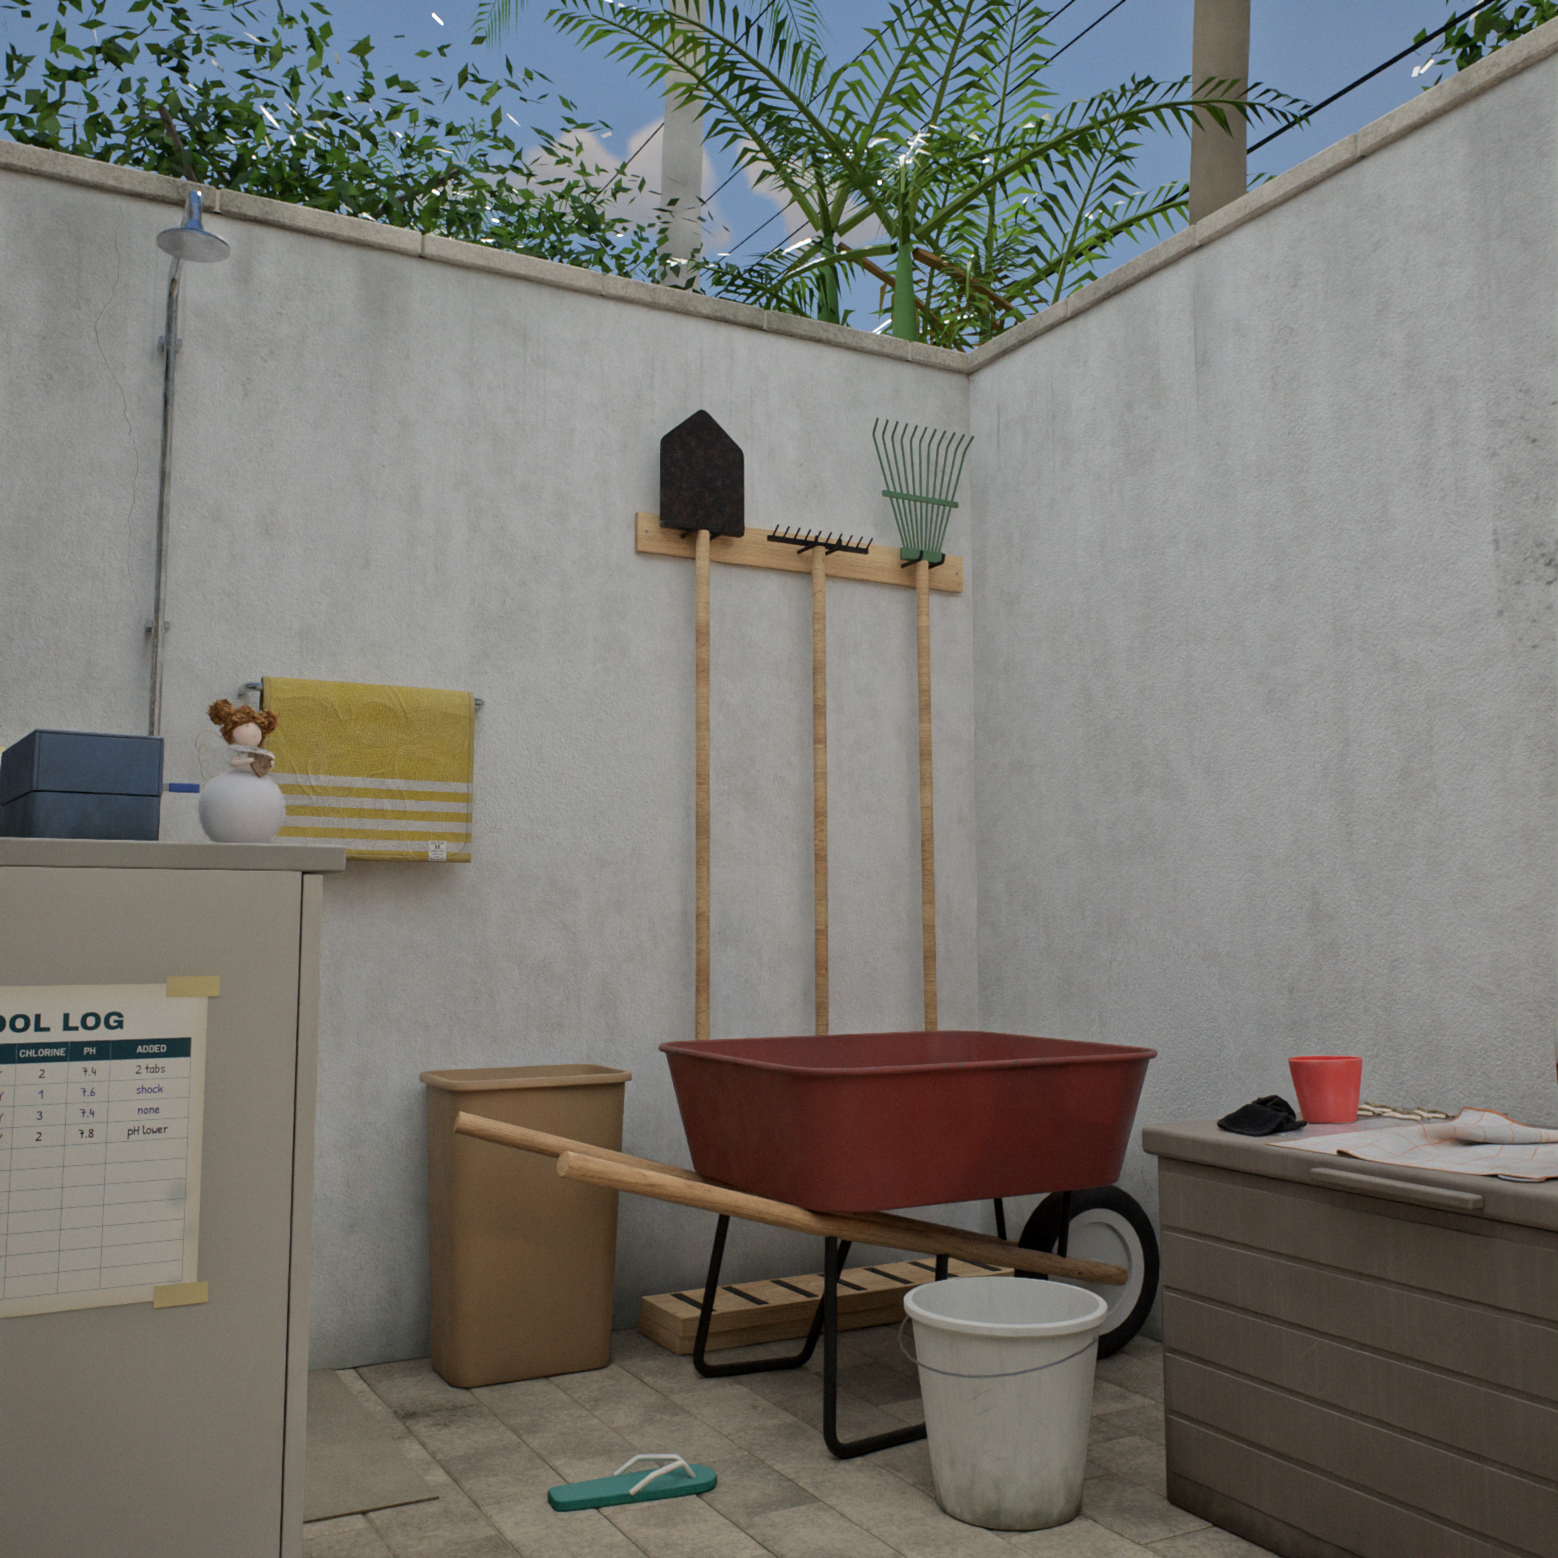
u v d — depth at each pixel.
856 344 3.648
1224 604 3.002
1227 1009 2.941
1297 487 2.849
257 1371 1.319
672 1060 2.805
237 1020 1.338
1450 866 2.514
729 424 3.478
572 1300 2.845
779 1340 3.068
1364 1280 1.912
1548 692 2.373
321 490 3.011
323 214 3.047
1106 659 3.308
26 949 1.263
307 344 3.025
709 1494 2.237
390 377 3.101
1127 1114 2.657
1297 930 2.796
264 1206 1.334
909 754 3.633
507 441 3.211
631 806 3.270
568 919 3.177
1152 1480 2.291
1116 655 3.279
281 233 3.020
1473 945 2.469
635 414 3.364
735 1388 2.747
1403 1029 2.580
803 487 3.559
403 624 3.066
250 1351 1.318
